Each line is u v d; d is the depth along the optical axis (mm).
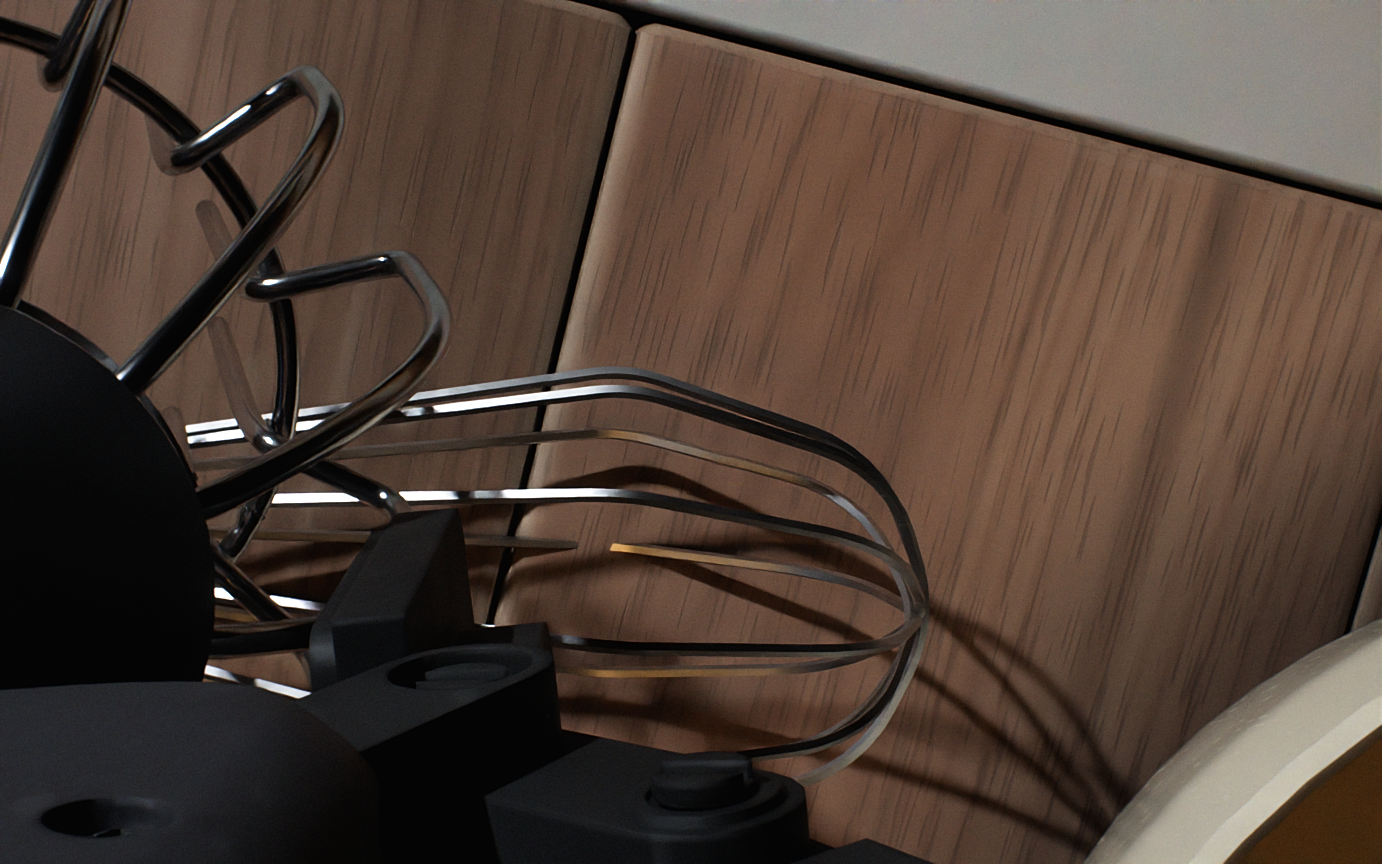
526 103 333
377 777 135
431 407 303
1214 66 347
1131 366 353
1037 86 343
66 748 111
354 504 293
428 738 139
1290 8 347
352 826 112
